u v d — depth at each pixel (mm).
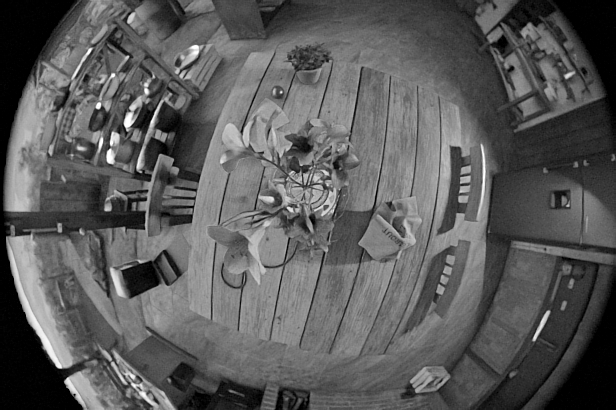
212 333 1305
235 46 1418
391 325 569
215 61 1340
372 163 591
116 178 1356
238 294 575
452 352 1295
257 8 968
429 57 1430
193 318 1308
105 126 529
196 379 1257
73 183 773
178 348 1262
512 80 1144
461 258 539
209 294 573
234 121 598
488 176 1379
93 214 504
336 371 1296
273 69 608
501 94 1436
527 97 790
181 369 1129
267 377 1285
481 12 1087
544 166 619
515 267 1146
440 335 1311
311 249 337
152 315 1296
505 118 1417
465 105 1408
